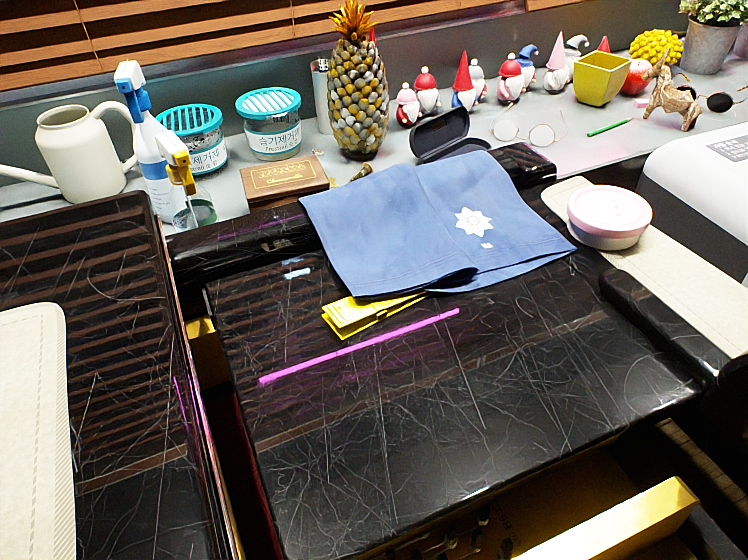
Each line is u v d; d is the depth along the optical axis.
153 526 0.229
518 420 0.330
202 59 1.062
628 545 0.332
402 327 0.391
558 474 0.400
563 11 1.264
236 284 0.432
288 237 0.459
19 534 0.227
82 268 0.358
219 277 0.456
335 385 0.355
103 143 0.915
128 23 0.905
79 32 0.885
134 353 0.301
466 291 0.415
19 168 0.997
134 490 0.241
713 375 0.334
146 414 0.271
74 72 0.903
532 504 0.384
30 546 0.223
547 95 1.214
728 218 0.801
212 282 0.435
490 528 0.373
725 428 0.312
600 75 1.098
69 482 0.243
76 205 0.415
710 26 1.191
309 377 0.360
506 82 1.153
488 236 0.454
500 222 0.469
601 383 0.348
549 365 0.360
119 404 0.276
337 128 0.983
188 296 0.455
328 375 0.361
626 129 1.082
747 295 0.394
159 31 0.924
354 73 0.906
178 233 0.459
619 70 1.099
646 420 0.329
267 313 0.406
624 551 0.338
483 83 1.163
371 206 0.467
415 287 0.407
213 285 0.432
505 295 0.411
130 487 0.242
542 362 0.363
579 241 0.453
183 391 0.282
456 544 0.361
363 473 0.308
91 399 0.279
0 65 0.859
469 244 0.450
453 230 0.461
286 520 0.290
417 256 0.429
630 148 1.026
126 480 0.245
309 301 0.414
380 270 0.425
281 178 0.848
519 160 0.528
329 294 0.419
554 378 0.352
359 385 0.354
